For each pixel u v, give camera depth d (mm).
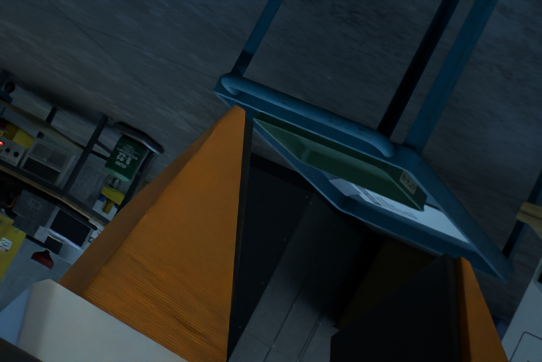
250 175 9068
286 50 6044
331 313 9580
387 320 185
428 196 2585
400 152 2479
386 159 2486
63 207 11173
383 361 180
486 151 5905
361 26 5116
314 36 5587
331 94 6390
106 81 9463
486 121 5459
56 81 10747
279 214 8870
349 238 9426
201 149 161
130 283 138
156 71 8135
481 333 174
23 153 11310
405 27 4851
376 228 9434
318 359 9653
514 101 5013
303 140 2879
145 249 143
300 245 8905
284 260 8801
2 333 125
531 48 4381
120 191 17117
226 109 8126
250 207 8979
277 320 8988
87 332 124
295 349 9325
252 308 8703
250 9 5705
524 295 2669
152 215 147
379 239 9800
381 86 5786
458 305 177
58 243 17002
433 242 3149
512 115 5194
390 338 182
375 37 5156
